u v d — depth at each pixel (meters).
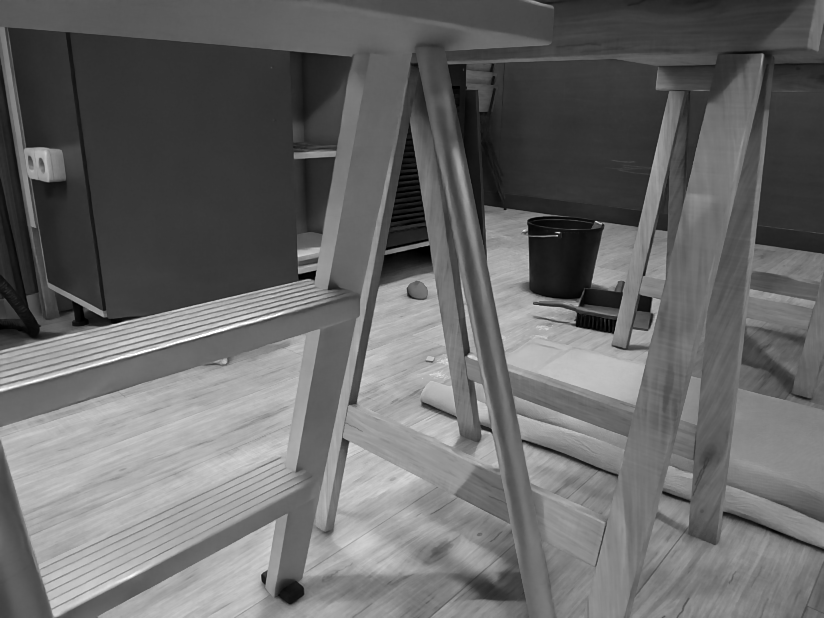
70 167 1.559
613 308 2.171
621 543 0.691
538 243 2.255
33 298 1.967
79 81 1.435
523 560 0.490
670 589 0.897
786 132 3.117
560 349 1.789
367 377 1.588
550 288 2.279
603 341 1.866
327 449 0.767
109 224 1.547
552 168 4.035
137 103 1.490
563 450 1.234
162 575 0.596
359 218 0.599
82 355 0.445
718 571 0.933
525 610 0.856
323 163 2.408
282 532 0.796
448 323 1.172
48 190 1.699
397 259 2.817
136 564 0.584
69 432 1.292
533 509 0.488
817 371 1.491
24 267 1.931
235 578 0.904
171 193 1.576
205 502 0.681
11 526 0.240
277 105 1.601
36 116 1.643
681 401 0.661
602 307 2.180
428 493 1.115
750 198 0.712
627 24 0.698
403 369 1.640
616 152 3.729
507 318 2.054
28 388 0.402
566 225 2.436
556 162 4.007
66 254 1.710
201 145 1.567
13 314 1.933
